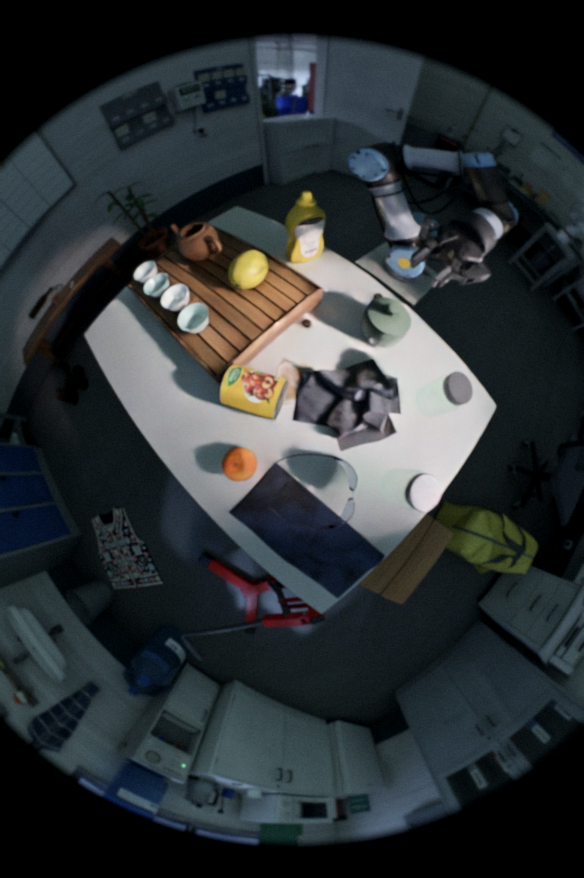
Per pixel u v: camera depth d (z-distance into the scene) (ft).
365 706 3.313
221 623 3.603
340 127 2.549
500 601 2.894
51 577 2.810
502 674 1.672
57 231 1.635
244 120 1.794
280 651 3.544
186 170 2.665
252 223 1.603
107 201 2.047
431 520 2.317
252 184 4.292
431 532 2.306
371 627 3.581
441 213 4.461
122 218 2.769
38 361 3.519
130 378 1.483
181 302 1.242
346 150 3.493
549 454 3.814
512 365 3.993
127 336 1.514
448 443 1.434
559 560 2.793
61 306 2.748
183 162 2.375
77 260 2.704
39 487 3.177
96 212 2.079
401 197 0.847
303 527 1.392
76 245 2.362
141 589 3.645
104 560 3.666
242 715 2.456
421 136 2.454
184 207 3.760
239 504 1.404
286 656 3.531
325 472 1.425
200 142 2.011
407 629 3.556
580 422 3.877
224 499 1.414
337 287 1.527
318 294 1.381
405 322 1.251
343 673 3.467
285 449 1.437
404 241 1.130
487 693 1.534
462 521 3.087
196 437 1.445
